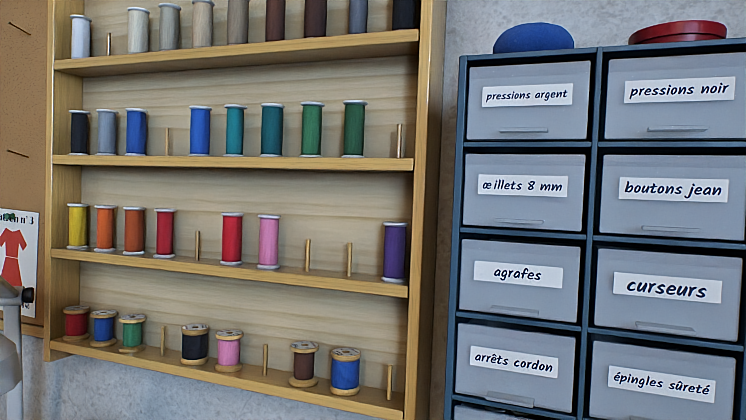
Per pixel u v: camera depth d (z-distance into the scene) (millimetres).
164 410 661
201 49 563
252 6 589
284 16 549
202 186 621
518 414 451
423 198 474
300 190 571
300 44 517
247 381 550
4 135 746
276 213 583
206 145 587
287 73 574
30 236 728
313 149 530
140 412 677
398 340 532
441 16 495
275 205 583
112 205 651
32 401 754
